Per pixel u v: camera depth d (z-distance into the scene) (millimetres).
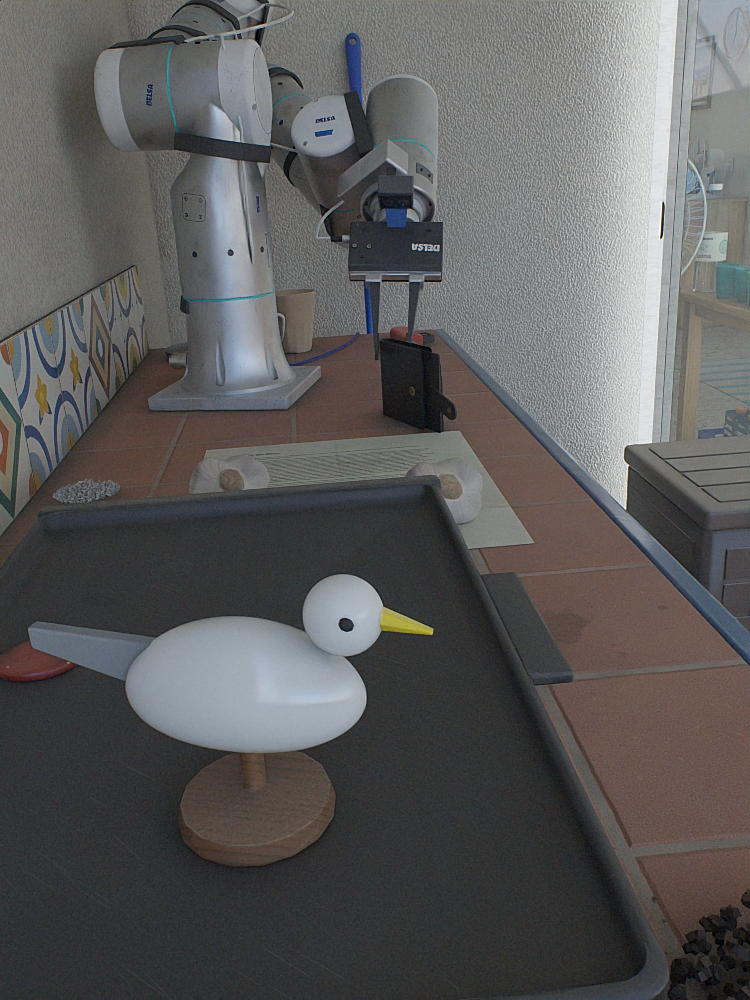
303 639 282
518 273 1946
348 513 579
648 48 1817
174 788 326
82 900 278
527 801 309
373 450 960
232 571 504
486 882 275
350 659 405
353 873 282
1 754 352
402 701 371
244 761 300
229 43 1076
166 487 884
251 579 492
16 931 268
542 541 706
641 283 1976
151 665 287
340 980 245
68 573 514
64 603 477
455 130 1837
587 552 682
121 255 1459
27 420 878
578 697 499
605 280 1967
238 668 275
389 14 1756
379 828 300
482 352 1998
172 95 1073
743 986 297
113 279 1344
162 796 322
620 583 629
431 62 1791
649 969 230
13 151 933
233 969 251
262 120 1105
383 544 528
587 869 276
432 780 322
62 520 579
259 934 262
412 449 955
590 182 1895
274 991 243
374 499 591
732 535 1638
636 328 2009
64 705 383
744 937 326
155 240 1829
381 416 1094
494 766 328
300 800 301
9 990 249
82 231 1205
